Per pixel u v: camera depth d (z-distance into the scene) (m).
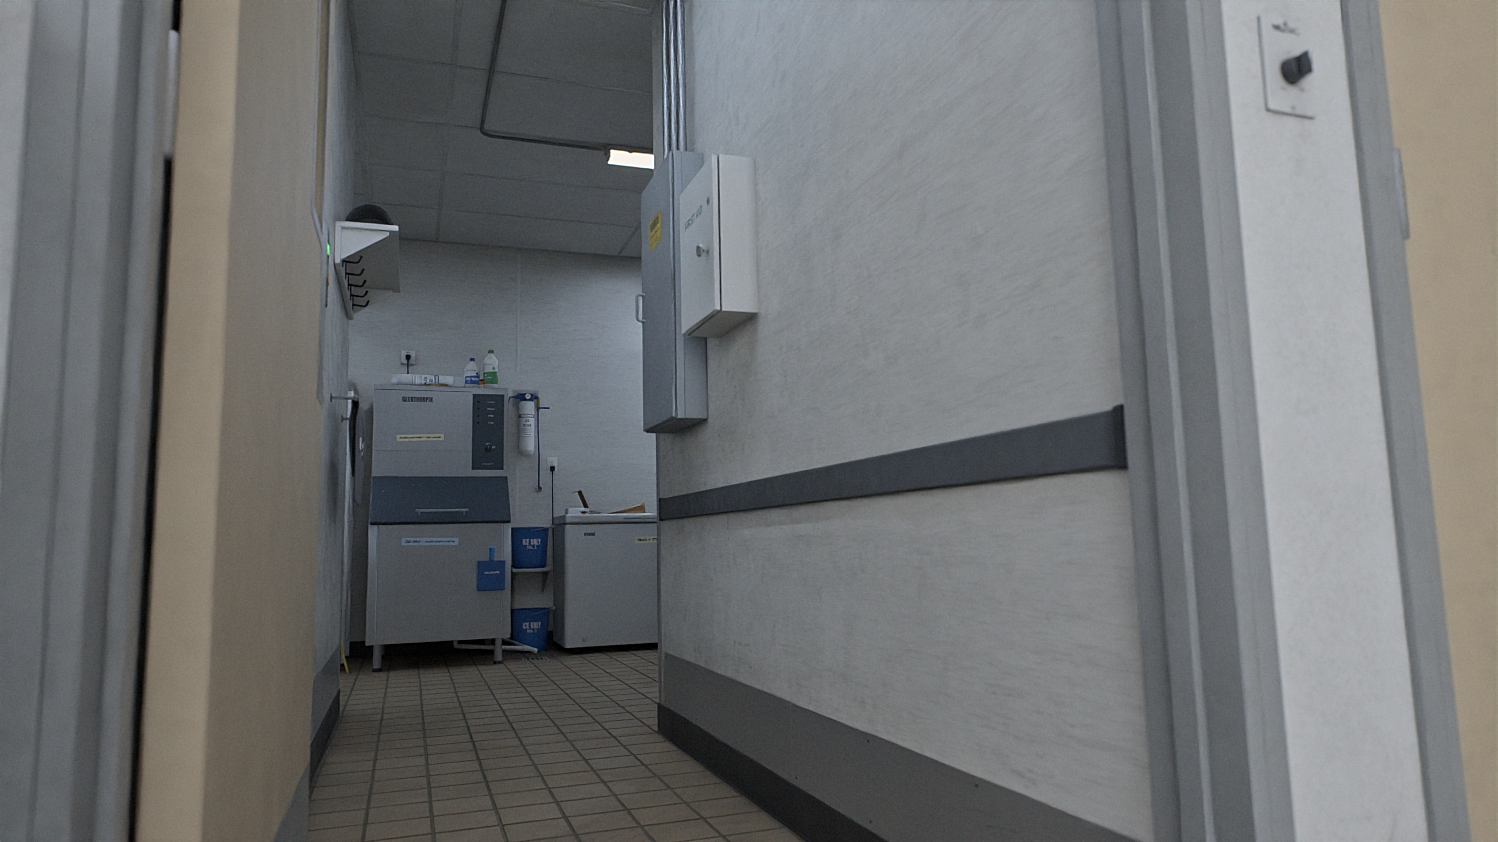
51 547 0.634
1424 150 1.173
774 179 2.400
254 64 0.938
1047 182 1.363
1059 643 1.317
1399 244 1.124
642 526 6.013
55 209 0.659
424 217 5.924
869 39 1.911
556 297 6.623
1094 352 1.262
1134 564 1.184
